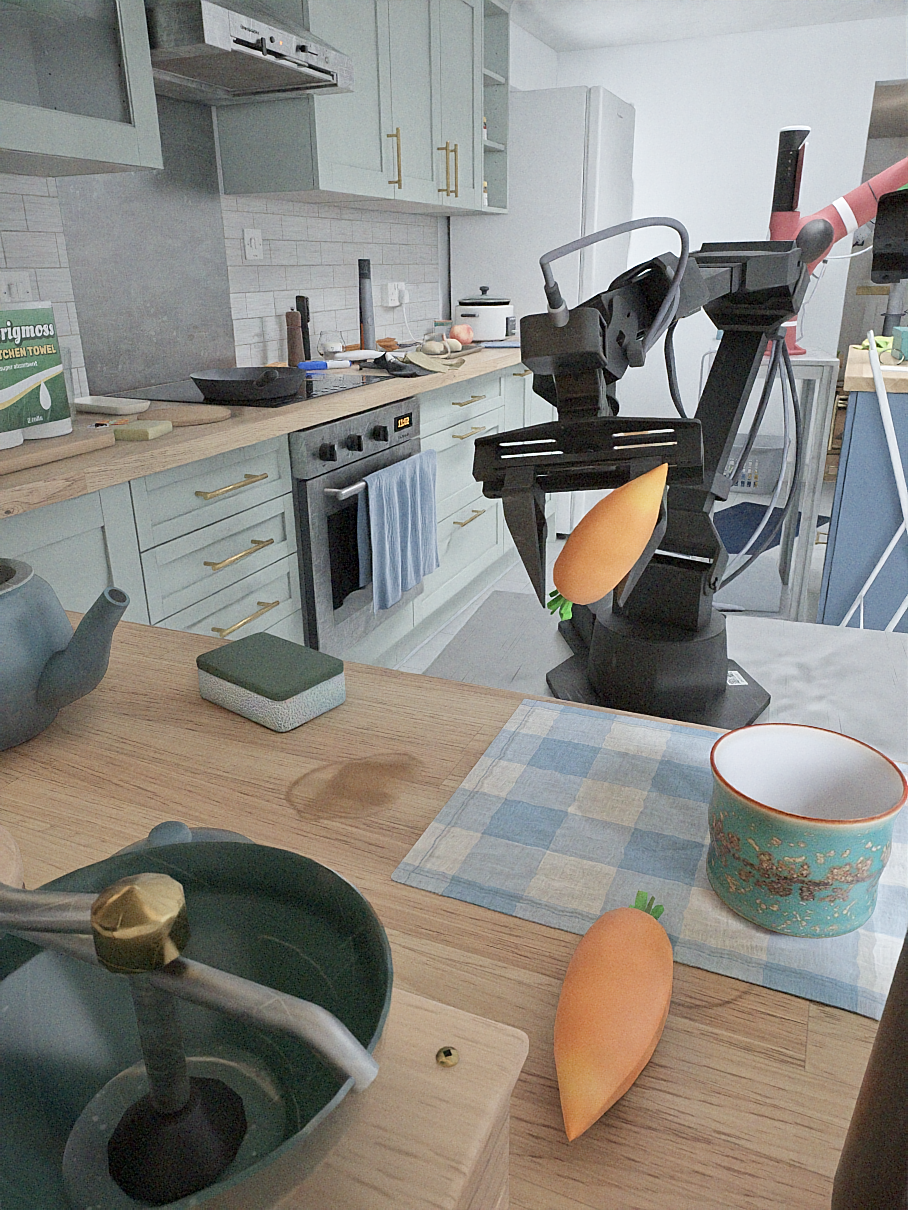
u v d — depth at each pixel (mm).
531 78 4572
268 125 2382
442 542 2872
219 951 221
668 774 538
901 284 5965
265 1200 147
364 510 2173
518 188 3633
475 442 598
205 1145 186
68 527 1431
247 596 1923
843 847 379
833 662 944
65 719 616
